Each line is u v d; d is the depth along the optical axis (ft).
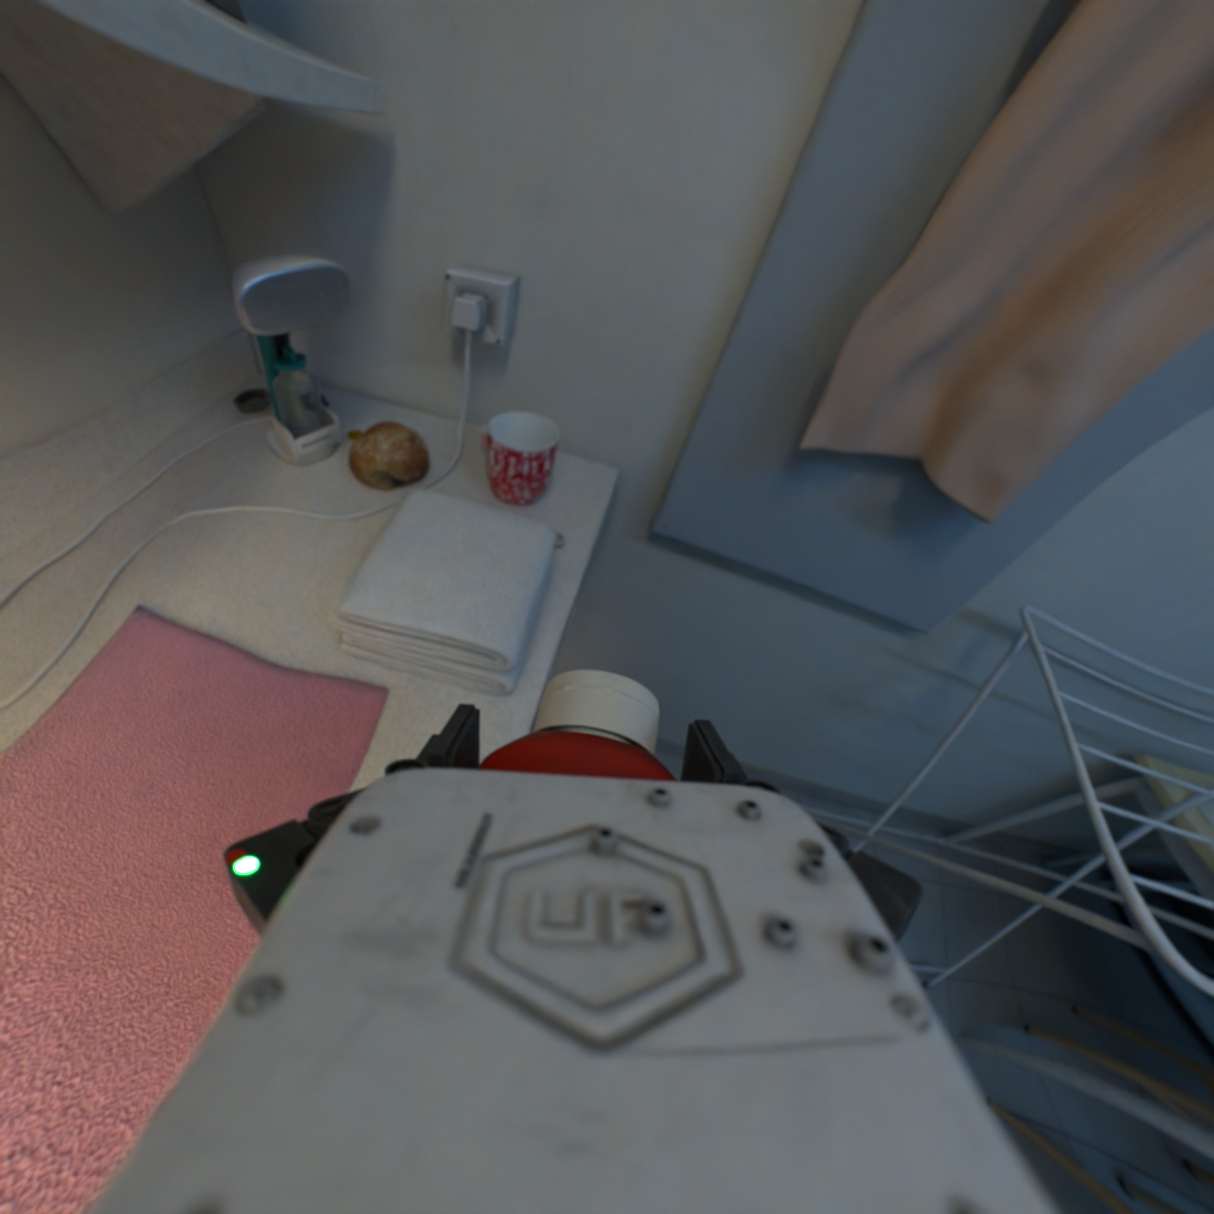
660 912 0.202
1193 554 1.737
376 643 1.317
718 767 0.448
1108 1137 3.374
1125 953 4.349
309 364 2.143
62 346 1.302
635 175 1.304
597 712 0.547
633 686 0.581
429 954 0.177
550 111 1.190
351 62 1.180
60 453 1.352
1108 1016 3.916
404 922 0.192
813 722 3.690
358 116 1.271
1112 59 0.817
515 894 0.220
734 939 0.197
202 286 1.672
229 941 0.909
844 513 2.063
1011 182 0.923
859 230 1.200
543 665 1.553
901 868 4.463
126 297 1.417
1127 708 2.626
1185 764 2.937
